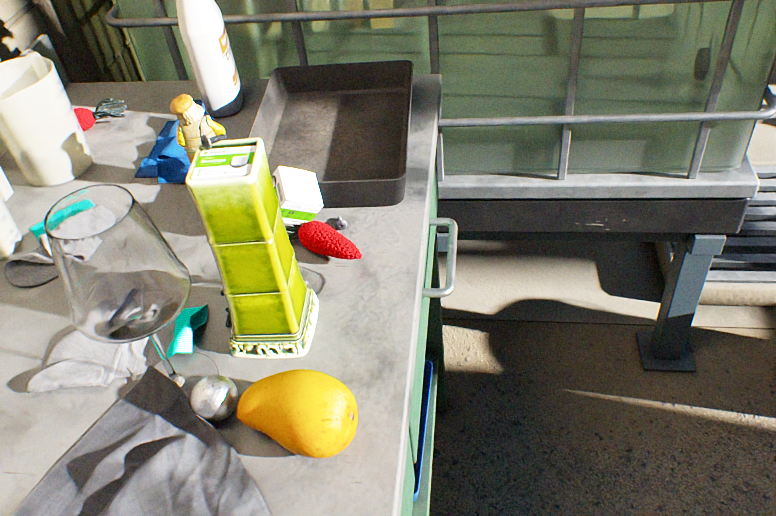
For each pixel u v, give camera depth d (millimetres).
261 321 665
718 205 1326
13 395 686
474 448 1572
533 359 1741
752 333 1735
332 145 957
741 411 1577
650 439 1547
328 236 768
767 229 1906
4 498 602
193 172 566
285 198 756
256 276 625
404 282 747
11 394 688
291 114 1031
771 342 1709
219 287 771
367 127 983
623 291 1881
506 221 1418
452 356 1772
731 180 1287
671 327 1611
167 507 567
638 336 1753
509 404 1649
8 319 768
